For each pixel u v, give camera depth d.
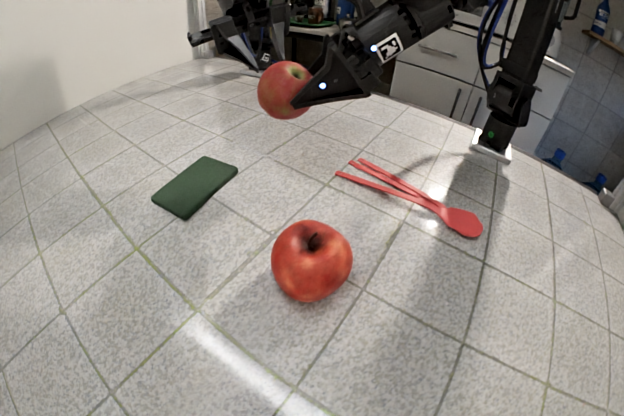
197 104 0.542
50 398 0.136
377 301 0.240
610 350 0.170
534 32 0.284
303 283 0.201
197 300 0.231
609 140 0.896
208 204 0.322
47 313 0.193
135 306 0.218
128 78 0.682
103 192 0.329
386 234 0.300
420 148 0.445
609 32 0.628
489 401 0.165
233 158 0.395
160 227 0.291
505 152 0.443
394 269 0.266
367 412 0.168
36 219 0.281
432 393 0.176
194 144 0.422
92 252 0.256
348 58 0.212
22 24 0.336
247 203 0.327
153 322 0.210
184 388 0.173
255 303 0.234
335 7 1.497
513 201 0.357
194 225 0.296
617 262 0.264
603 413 0.122
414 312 0.232
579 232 0.312
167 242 0.276
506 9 0.721
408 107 0.579
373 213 0.324
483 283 0.253
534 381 0.170
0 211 0.284
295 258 0.203
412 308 0.235
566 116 1.026
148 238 0.278
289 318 0.225
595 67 0.780
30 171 0.363
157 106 0.541
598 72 0.781
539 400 0.155
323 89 0.260
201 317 0.219
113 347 0.186
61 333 0.183
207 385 0.177
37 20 0.365
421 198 0.341
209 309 0.226
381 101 0.591
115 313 0.210
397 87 1.140
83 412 0.138
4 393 0.118
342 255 0.212
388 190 0.347
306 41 1.780
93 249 0.259
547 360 0.182
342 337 0.214
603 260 0.269
